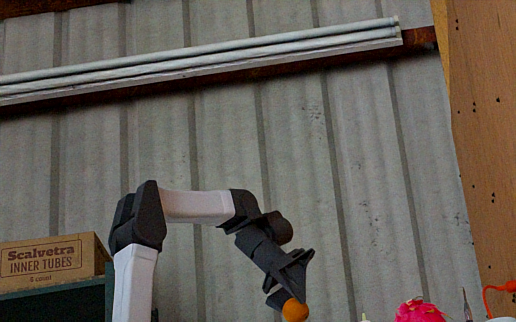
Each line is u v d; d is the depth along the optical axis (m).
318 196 4.183
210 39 4.565
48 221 4.163
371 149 4.271
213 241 4.096
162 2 4.673
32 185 4.248
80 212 4.178
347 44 4.226
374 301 3.951
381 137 4.302
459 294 3.959
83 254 3.412
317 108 4.377
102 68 4.178
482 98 2.632
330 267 4.027
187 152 4.295
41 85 4.131
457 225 4.093
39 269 3.374
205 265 4.082
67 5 4.637
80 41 4.582
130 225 1.702
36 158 4.309
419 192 4.200
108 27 4.614
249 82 4.451
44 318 3.428
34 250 3.406
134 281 1.662
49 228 4.148
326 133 4.317
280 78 4.455
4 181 4.256
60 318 3.452
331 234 4.093
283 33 4.210
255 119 4.361
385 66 4.464
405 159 4.271
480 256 3.574
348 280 4.012
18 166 4.291
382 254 4.045
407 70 4.451
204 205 1.855
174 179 4.242
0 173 4.275
